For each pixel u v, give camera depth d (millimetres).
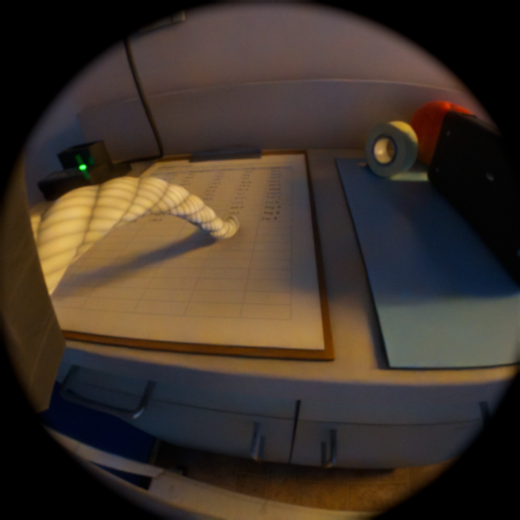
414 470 646
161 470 546
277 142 340
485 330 110
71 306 139
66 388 209
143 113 328
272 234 180
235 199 227
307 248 165
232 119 324
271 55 277
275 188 239
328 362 110
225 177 269
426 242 165
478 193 159
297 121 317
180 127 339
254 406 229
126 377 225
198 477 691
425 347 108
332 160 301
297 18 242
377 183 239
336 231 185
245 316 127
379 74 274
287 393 119
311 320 122
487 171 147
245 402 223
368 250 162
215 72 298
